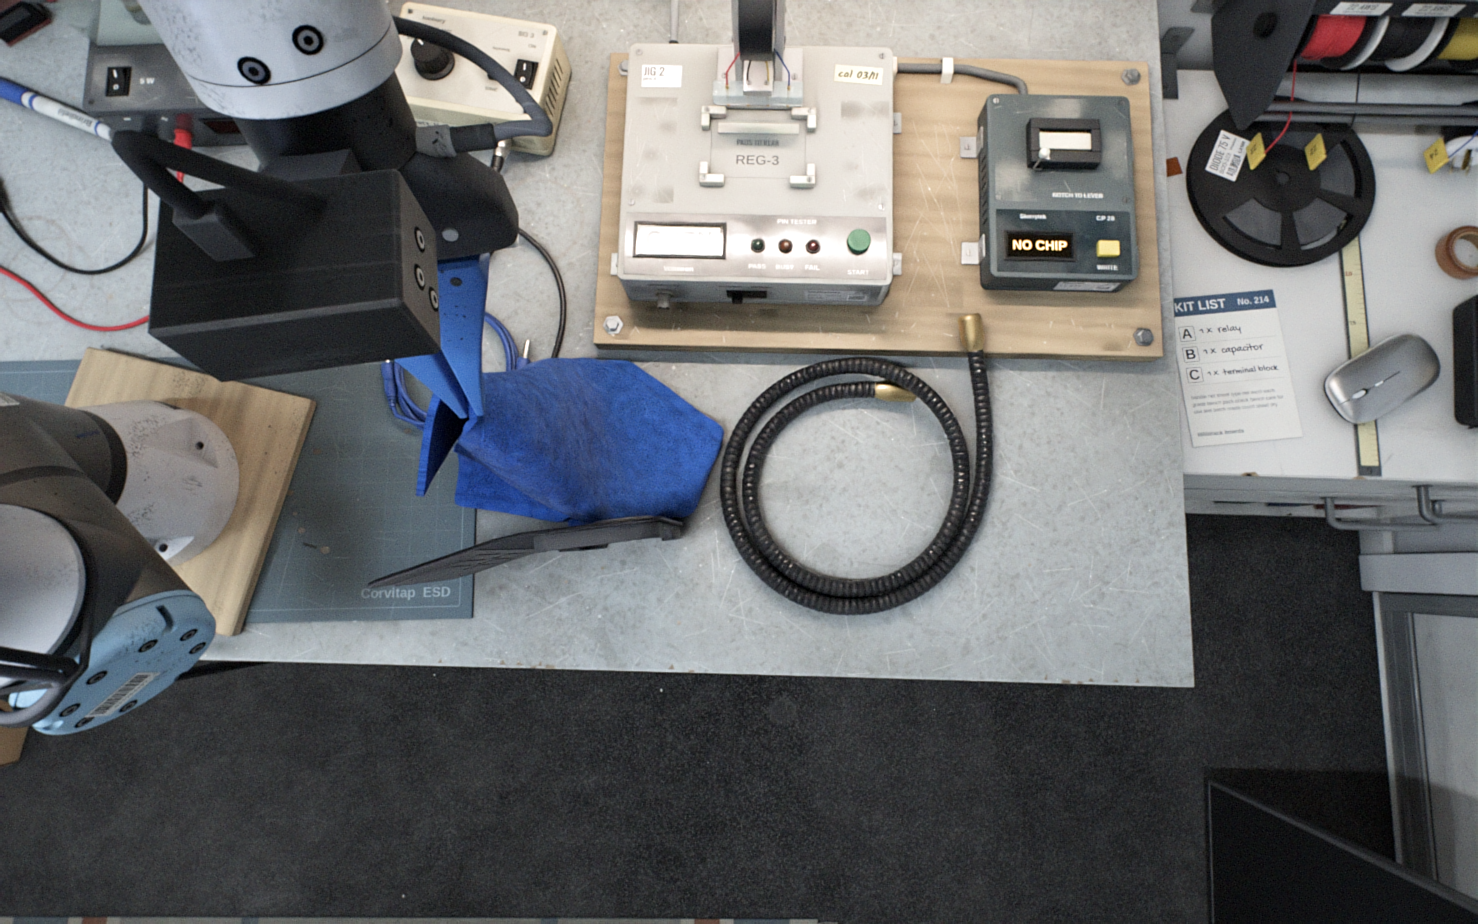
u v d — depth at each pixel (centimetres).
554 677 143.2
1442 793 130.3
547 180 63.0
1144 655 57.2
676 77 57.3
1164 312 60.9
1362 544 144.4
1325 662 142.0
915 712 141.6
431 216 27.9
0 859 139.8
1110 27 64.4
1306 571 144.4
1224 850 126.6
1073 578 58.0
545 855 138.8
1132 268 56.6
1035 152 56.8
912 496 59.0
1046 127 57.1
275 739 142.2
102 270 62.0
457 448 45.6
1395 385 70.4
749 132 56.5
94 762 142.0
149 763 141.8
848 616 57.8
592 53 64.6
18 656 32.5
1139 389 60.0
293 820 140.2
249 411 59.2
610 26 64.9
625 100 62.0
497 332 60.1
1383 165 76.2
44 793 141.3
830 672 57.3
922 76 62.0
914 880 137.5
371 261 20.9
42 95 64.6
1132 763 139.9
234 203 21.3
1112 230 57.0
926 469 59.3
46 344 61.5
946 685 142.2
